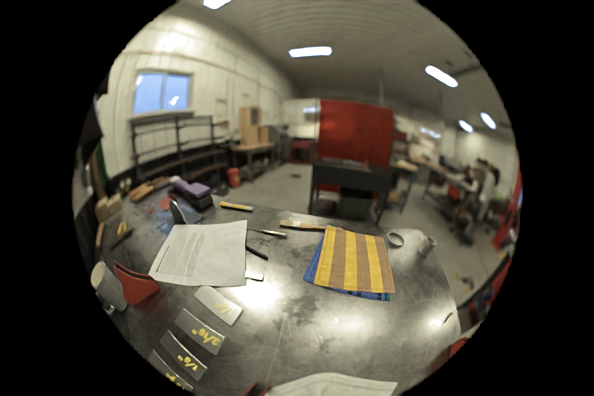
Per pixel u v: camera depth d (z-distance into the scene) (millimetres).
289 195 2587
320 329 134
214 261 237
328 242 316
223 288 188
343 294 192
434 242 220
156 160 1214
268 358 85
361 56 2520
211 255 254
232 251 275
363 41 1720
